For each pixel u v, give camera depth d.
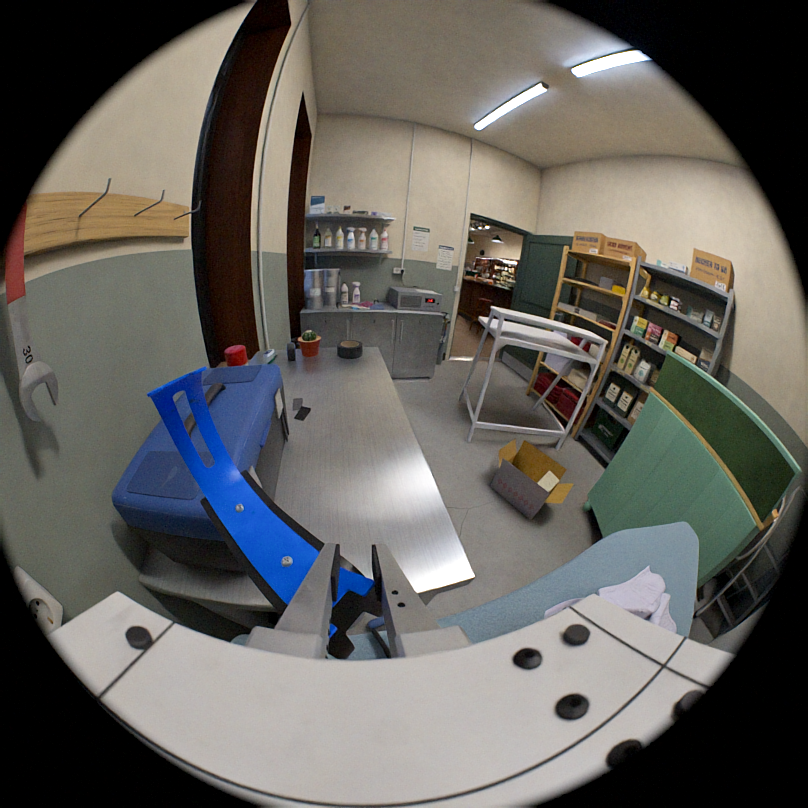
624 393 1.539
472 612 0.267
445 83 0.903
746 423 0.245
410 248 2.585
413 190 2.193
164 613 0.206
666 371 0.778
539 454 1.462
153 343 0.332
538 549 1.138
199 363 0.532
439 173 2.106
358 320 2.328
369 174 2.001
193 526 0.194
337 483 0.467
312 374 0.865
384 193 2.163
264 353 0.979
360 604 0.106
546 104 0.804
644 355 1.536
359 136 1.698
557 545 1.145
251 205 0.717
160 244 0.287
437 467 1.710
